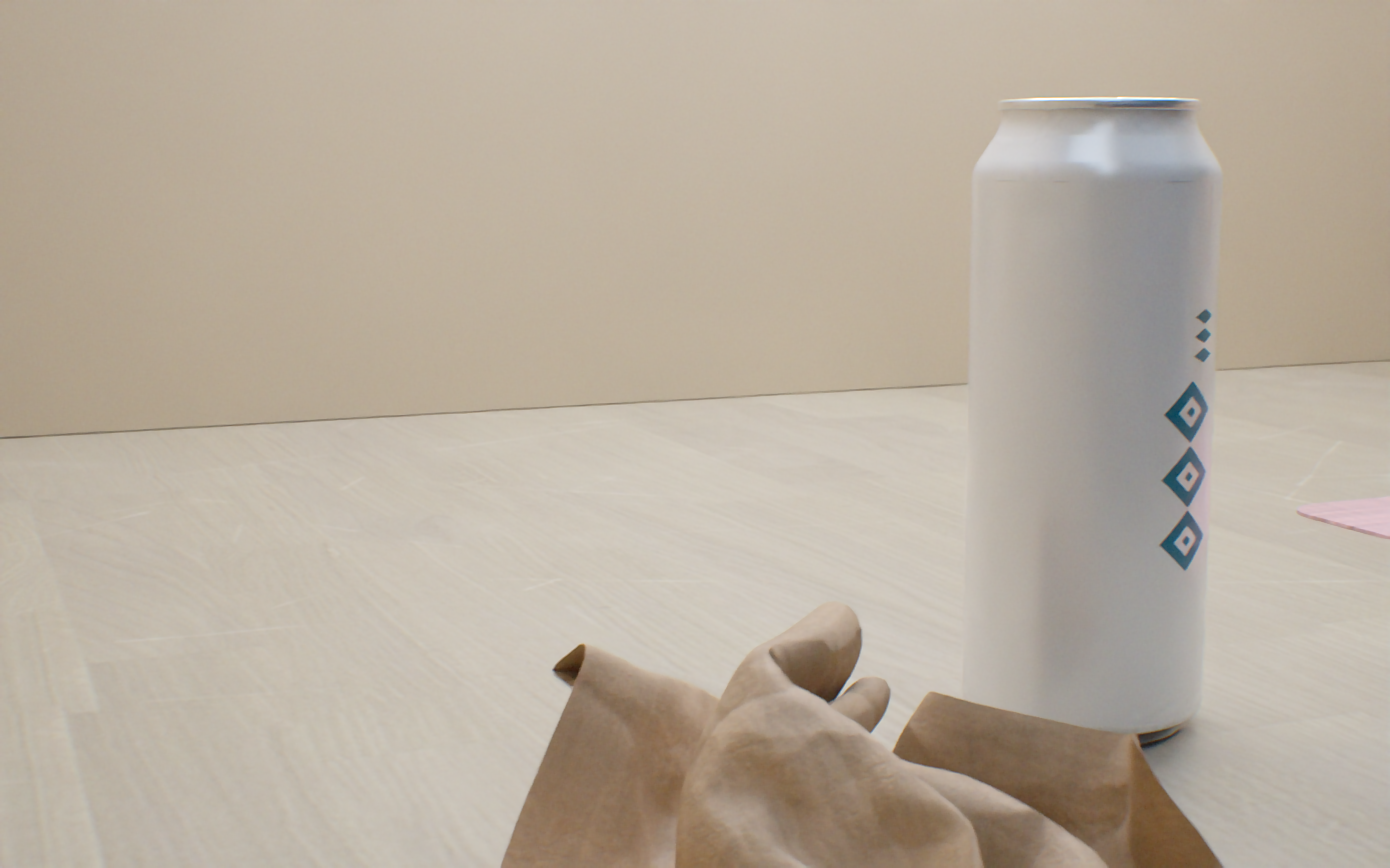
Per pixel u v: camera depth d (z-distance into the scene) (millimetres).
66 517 817
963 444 1016
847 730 375
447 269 1118
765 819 369
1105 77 1277
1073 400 487
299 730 521
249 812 457
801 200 1201
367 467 943
